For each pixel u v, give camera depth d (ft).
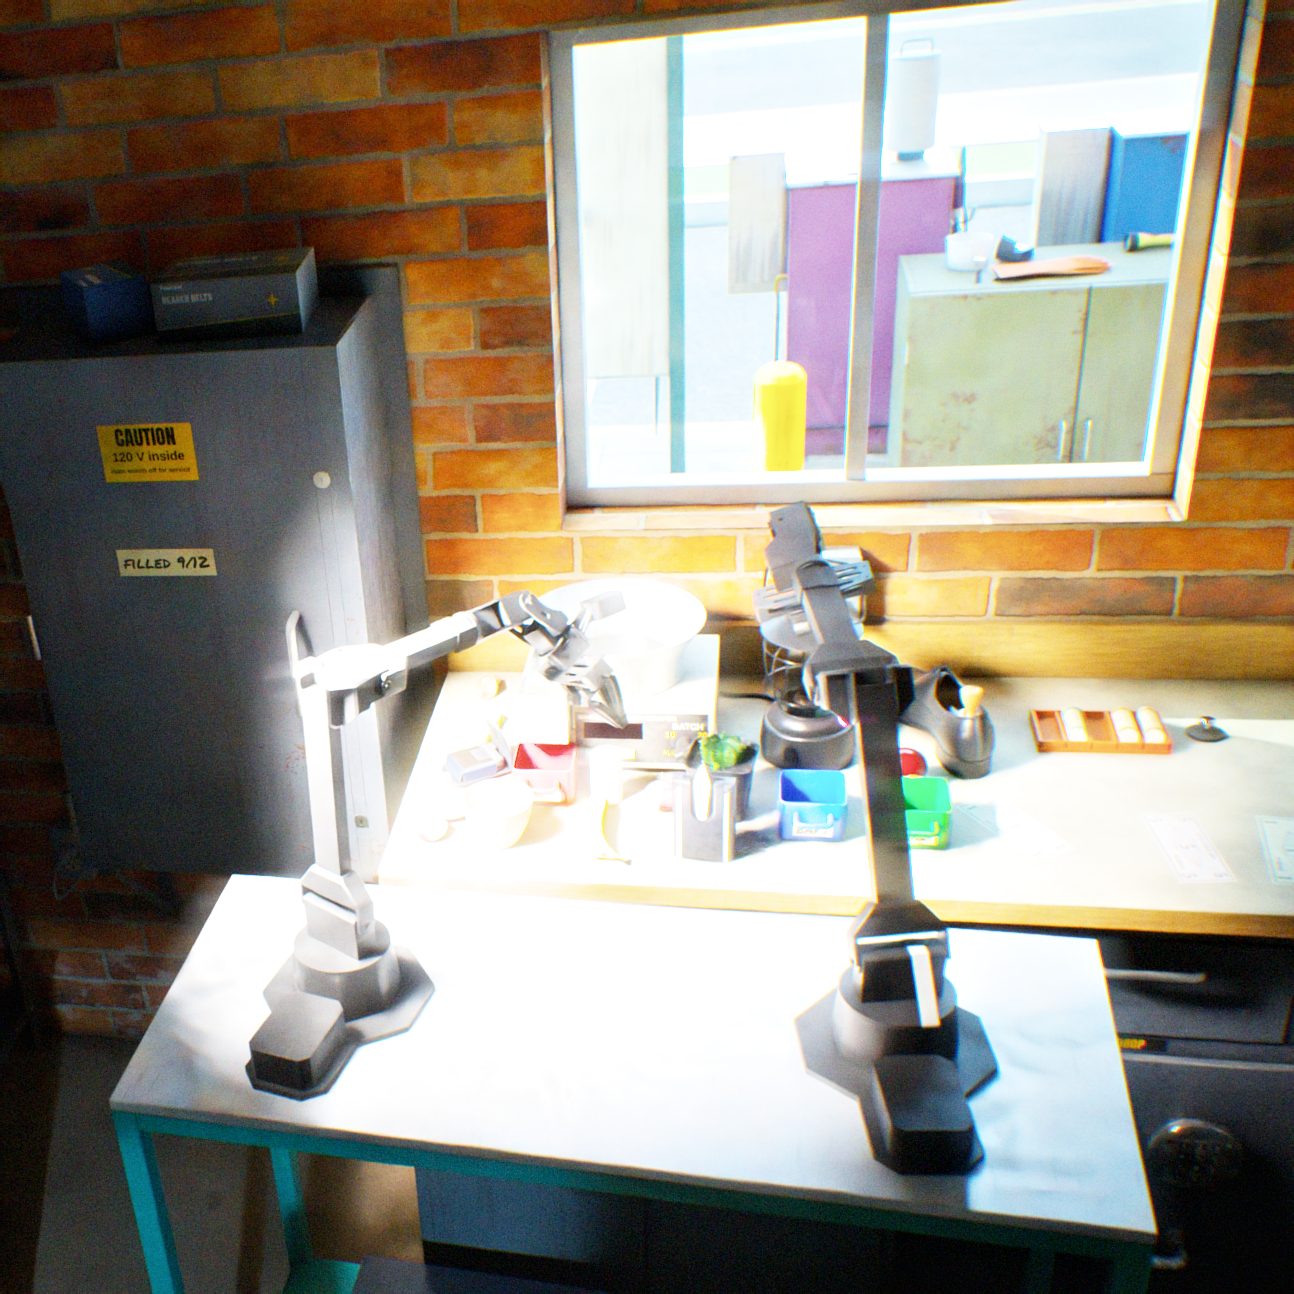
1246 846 6.760
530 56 7.431
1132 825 6.989
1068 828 7.029
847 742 7.612
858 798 7.437
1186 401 7.701
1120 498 7.984
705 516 8.444
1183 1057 7.123
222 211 8.168
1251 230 7.011
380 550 8.390
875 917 5.765
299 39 7.662
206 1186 9.882
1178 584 7.830
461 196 7.821
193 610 8.337
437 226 7.922
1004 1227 5.299
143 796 9.021
